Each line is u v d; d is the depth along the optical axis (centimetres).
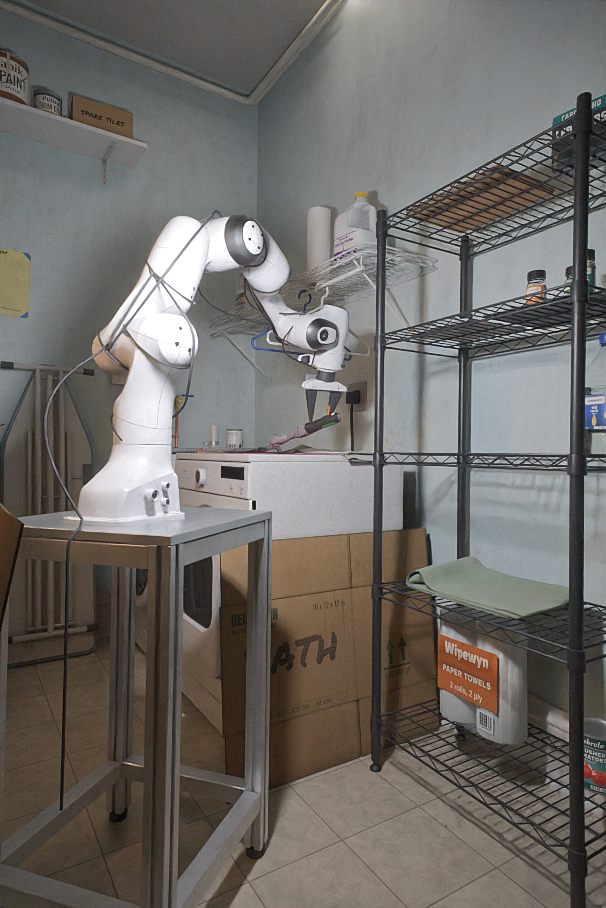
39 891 92.8
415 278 194.9
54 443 239.7
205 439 284.5
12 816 132.8
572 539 103.8
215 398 287.4
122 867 116.8
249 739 119.5
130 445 104.5
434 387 186.7
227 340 290.9
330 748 153.5
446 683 152.5
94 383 256.0
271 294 141.5
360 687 160.9
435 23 189.4
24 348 241.0
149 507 102.4
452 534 179.1
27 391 237.4
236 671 141.6
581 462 103.0
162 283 106.6
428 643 176.2
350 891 111.0
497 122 166.9
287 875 114.8
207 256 120.8
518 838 127.0
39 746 163.3
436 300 186.5
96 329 256.5
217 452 202.4
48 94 231.9
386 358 207.8
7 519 70.8
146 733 85.6
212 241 120.0
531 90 157.3
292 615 151.8
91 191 255.4
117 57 261.7
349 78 230.2
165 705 84.6
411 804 138.0
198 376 282.5
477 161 172.9
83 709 186.2
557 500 148.2
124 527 93.4
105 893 110.2
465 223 154.1
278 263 135.2
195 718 180.3
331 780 147.4
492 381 166.6
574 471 103.3
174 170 275.9
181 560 87.6
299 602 153.4
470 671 145.9
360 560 165.9
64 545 91.2
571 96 147.2
